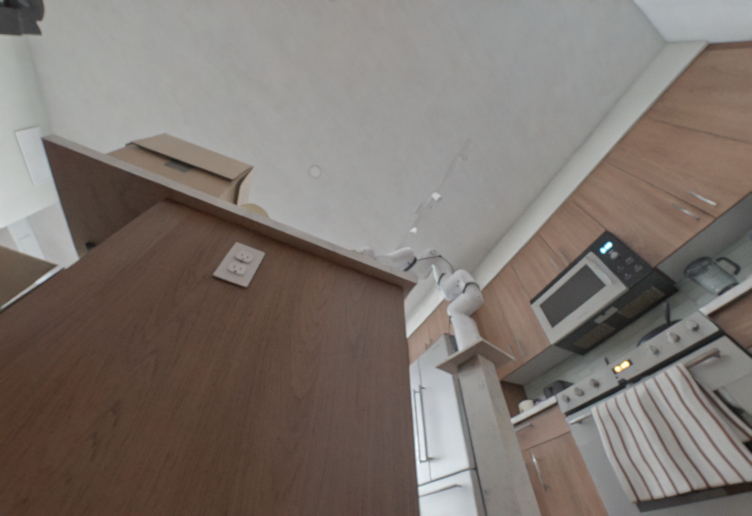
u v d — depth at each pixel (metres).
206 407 0.333
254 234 0.621
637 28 1.549
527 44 1.646
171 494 0.255
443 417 1.860
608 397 1.078
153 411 0.299
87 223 0.601
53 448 0.233
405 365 0.556
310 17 1.557
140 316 0.369
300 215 2.507
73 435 0.247
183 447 0.290
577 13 1.520
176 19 1.518
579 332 1.631
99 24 1.499
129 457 0.259
